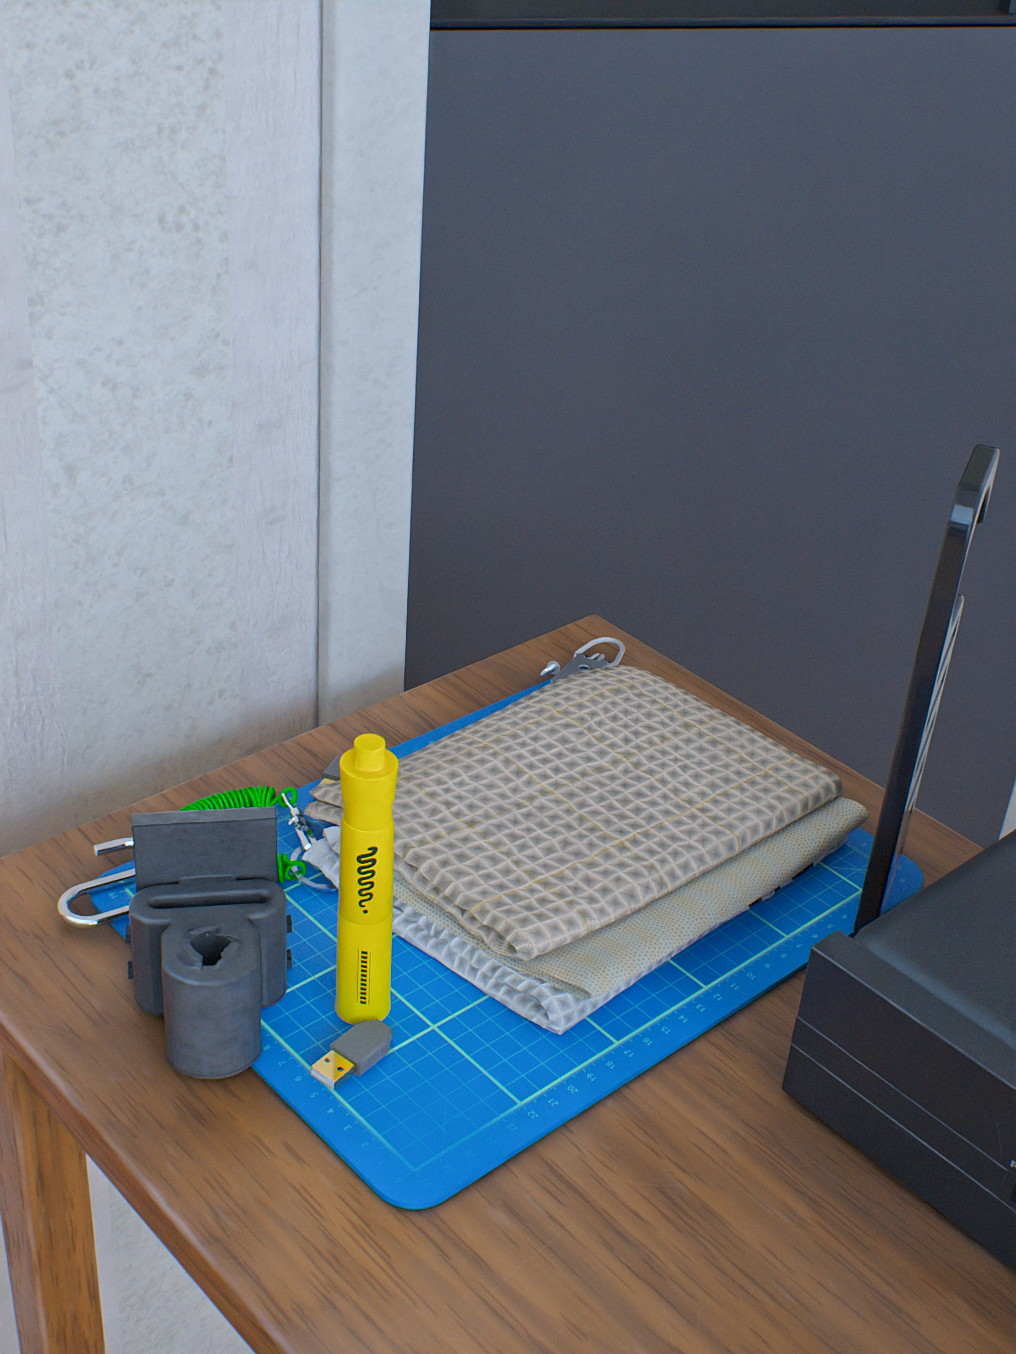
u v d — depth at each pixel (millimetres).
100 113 670
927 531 1377
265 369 782
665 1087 639
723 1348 545
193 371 755
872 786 812
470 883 684
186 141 701
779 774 761
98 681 798
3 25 628
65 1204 770
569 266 1144
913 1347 550
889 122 1167
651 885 693
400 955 685
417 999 665
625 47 1076
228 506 804
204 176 714
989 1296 569
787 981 693
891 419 1304
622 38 1072
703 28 1129
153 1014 645
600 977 644
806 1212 594
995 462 642
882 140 1172
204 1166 593
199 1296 1078
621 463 1243
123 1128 605
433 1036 648
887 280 1235
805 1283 569
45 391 709
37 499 730
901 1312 561
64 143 665
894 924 612
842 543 1354
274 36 707
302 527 842
